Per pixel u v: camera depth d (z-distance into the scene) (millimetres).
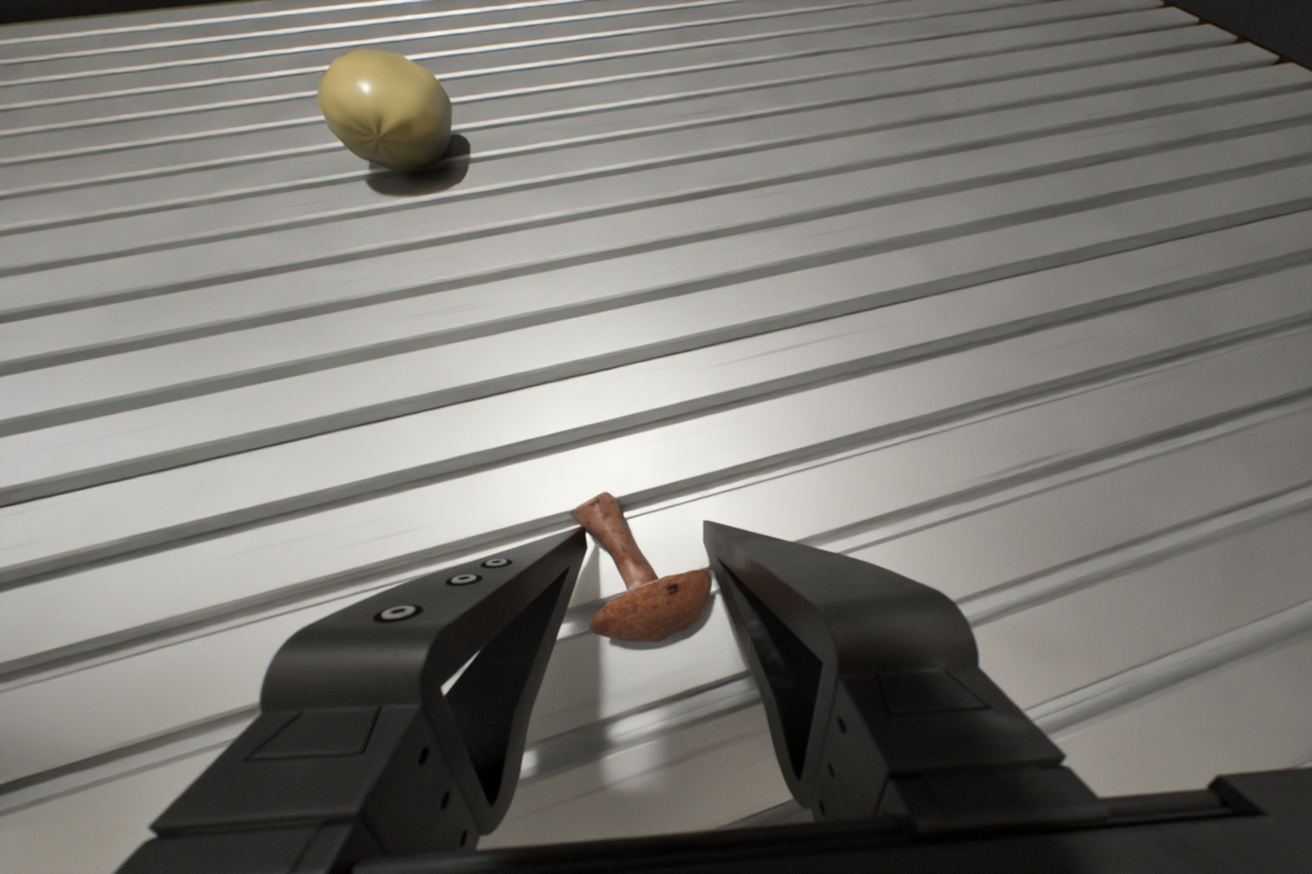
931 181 229
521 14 315
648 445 157
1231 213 219
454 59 284
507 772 73
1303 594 135
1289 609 144
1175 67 287
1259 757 116
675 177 229
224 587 133
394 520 143
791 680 81
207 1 317
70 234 205
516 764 77
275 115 252
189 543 151
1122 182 230
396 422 160
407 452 155
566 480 150
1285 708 121
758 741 116
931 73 281
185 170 232
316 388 167
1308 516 147
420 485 161
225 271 195
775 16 323
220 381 171
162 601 131
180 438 156
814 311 190
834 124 253
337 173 228
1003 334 195
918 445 158
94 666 124
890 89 271
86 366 170
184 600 131
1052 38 305
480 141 242
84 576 134
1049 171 242
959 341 187
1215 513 148
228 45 290
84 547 138
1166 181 231
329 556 138
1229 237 211
